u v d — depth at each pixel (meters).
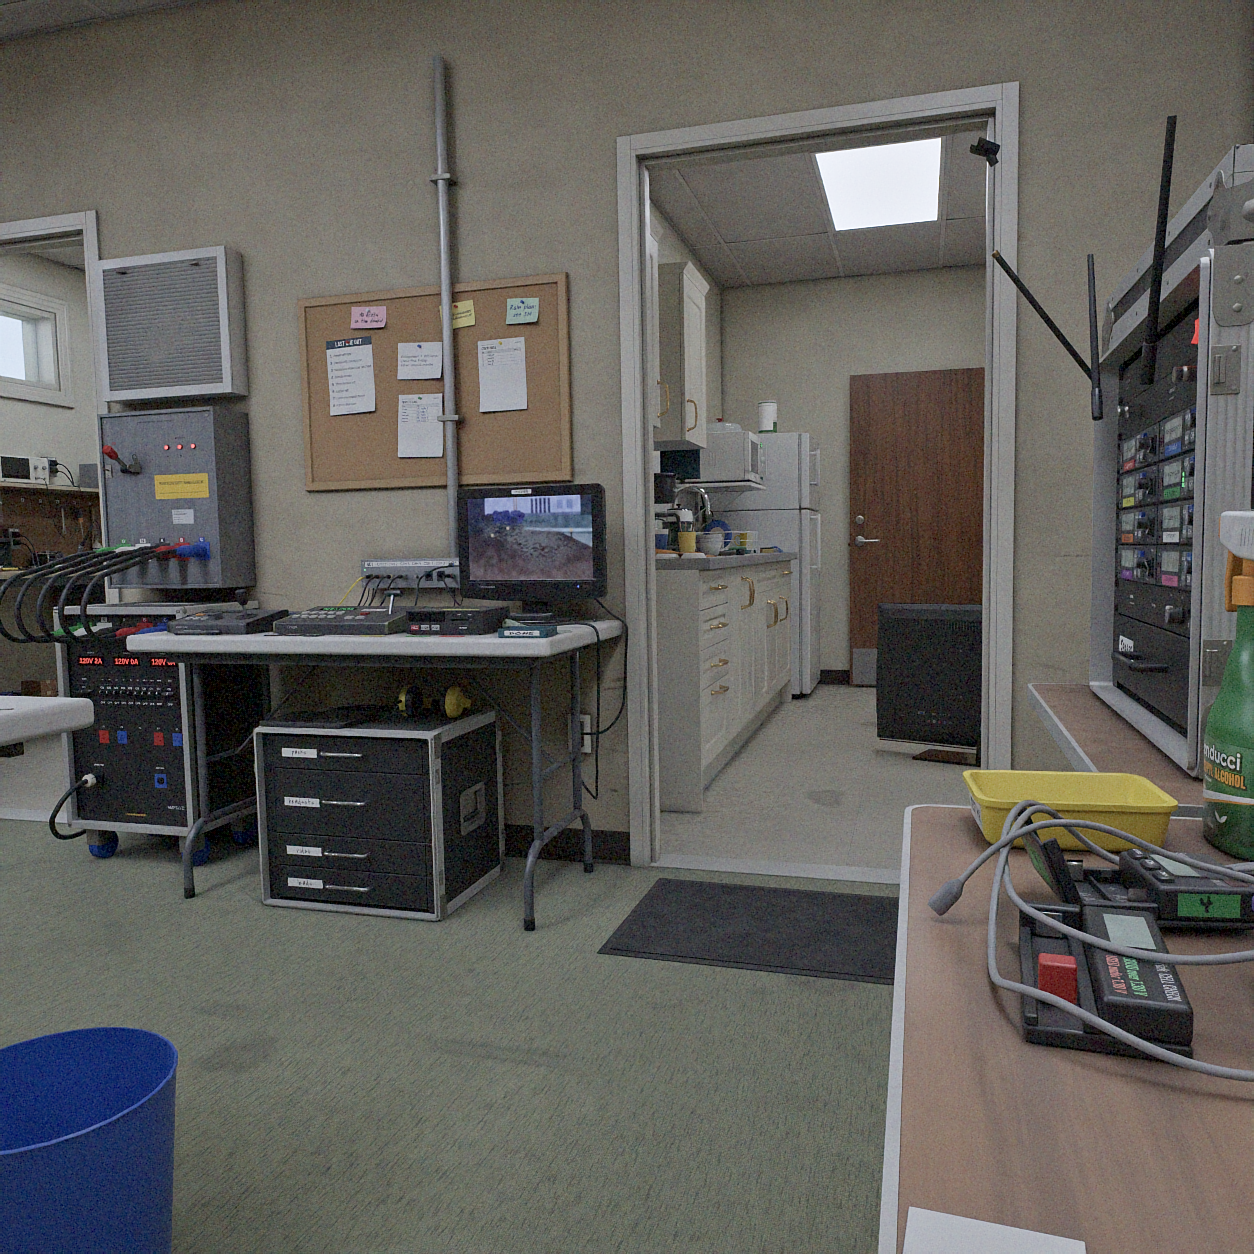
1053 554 2.586
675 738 3.558
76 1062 1.304
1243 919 0.511
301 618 2.643
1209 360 0.814
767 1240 1.359
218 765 3.071
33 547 5.521
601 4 2.793
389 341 3.049
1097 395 1.172
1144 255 1.090
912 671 4.402
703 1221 1.400
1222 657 0.828
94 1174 1.088
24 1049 1.275
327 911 2.644
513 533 2.823
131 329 3.227
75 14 3.209
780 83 2.677
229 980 2.225
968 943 0.514
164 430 3.122
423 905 2.580
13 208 3.412
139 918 2.619
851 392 6.469
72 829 3.495
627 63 2.787
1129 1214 0.305
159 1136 1.167
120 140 3.270
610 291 2.855
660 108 2.772
